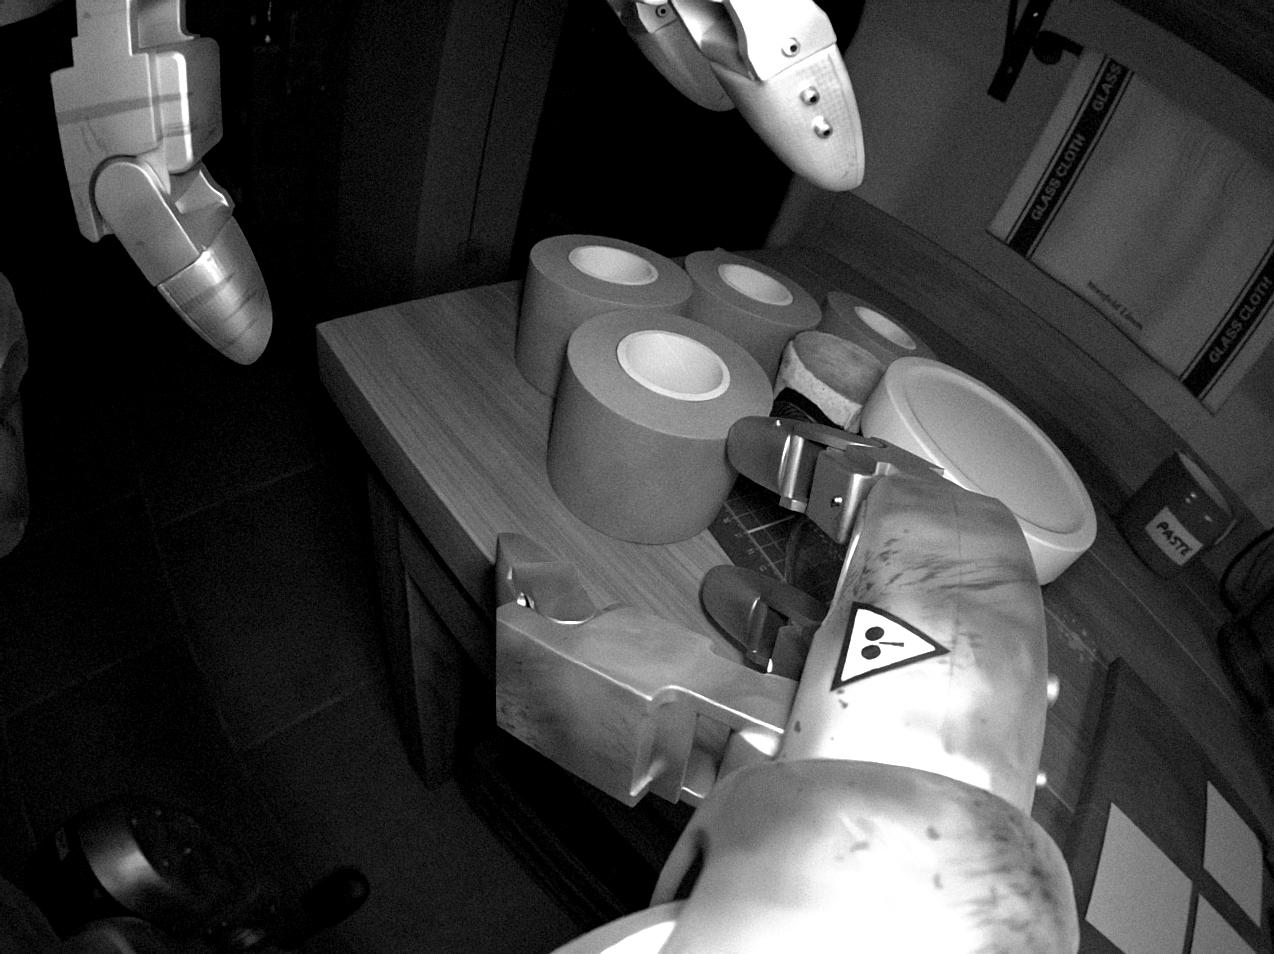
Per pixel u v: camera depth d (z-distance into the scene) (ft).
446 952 2.275
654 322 0.839
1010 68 1.449
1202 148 0.980
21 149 5.302
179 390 4.376
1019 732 0.189
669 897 0.182
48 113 4.071
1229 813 0.636
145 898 0.660
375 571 3.851
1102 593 1.098
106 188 0.222
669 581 0.789
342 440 4.606
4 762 1.822
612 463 0.723
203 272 0.297
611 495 0.759
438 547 0.856
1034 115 1.500
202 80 0.231
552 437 0.828
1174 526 1.173
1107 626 1.012
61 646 2.503
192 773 2.430
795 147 0.270
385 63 4.233
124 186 0.227
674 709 0.289
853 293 1.947
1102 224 1.315
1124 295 1.370
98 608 2.805
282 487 4.072
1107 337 1.631
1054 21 1.272
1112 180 1.223
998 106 1.580
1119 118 1.139
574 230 7.485
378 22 4.098
